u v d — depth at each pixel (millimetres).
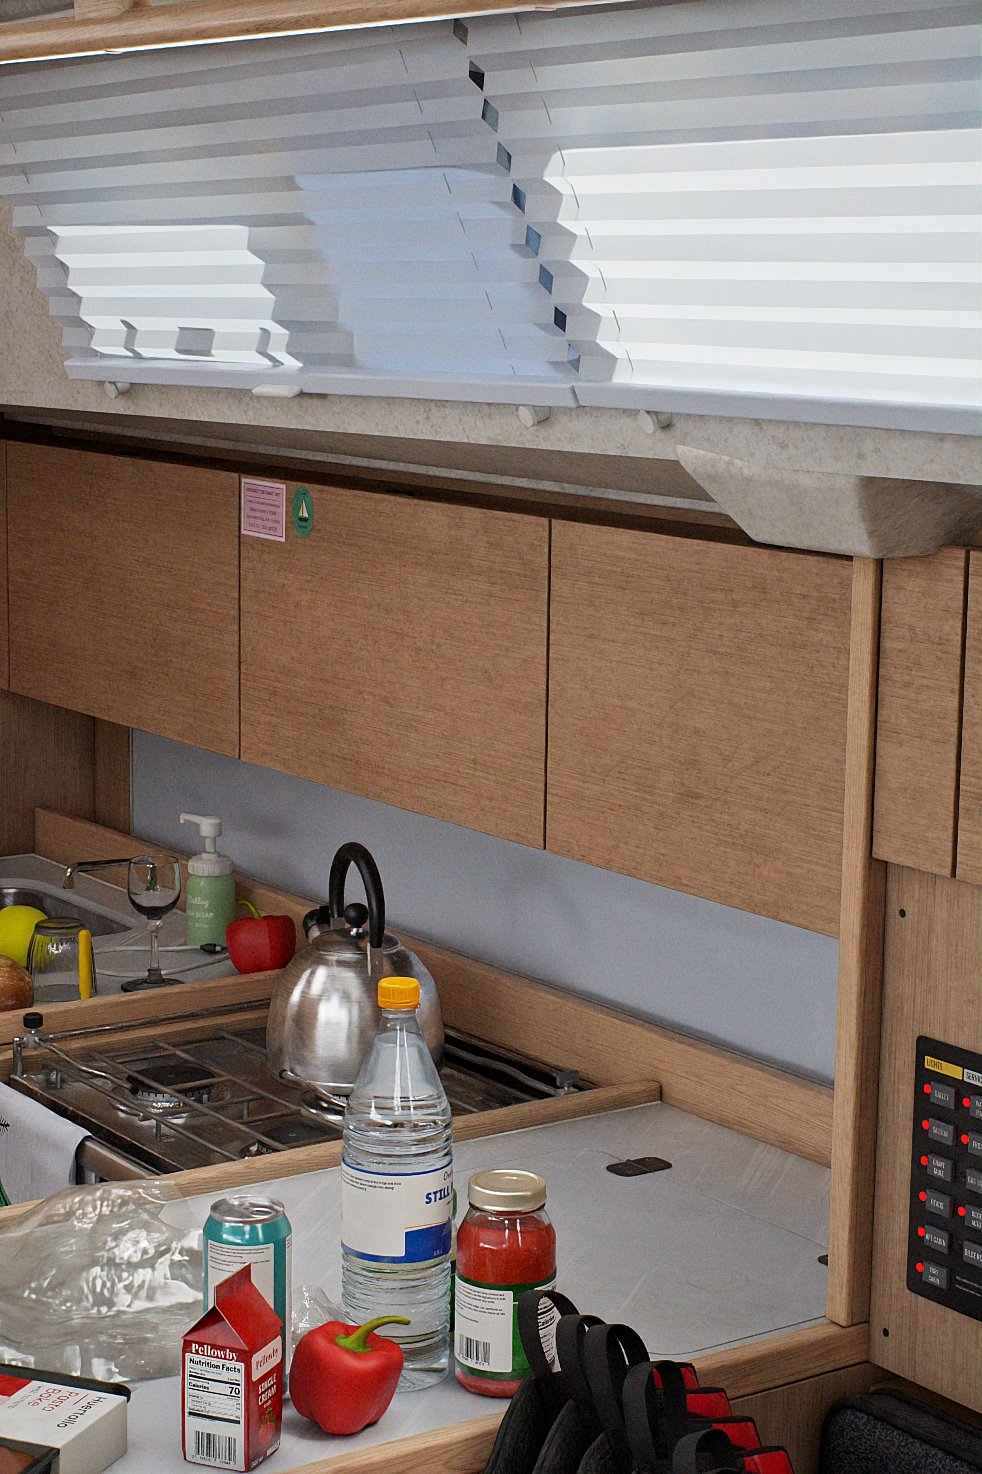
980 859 2115
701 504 2739
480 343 2322
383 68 2240
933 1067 2196
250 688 3382
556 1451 1975
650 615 2760
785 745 2617
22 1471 1938
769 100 1880
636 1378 1969
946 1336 2216
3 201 2983
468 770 3032
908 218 1815
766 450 2092
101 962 3459
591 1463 1954
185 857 3728
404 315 2388
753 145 1919
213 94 2473
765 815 2648
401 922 3488
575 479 2788
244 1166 2650
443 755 3067
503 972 3168
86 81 2650
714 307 2031
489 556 2967
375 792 3182
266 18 2000
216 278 2633
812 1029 2891
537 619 2908
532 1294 2059
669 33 1920
